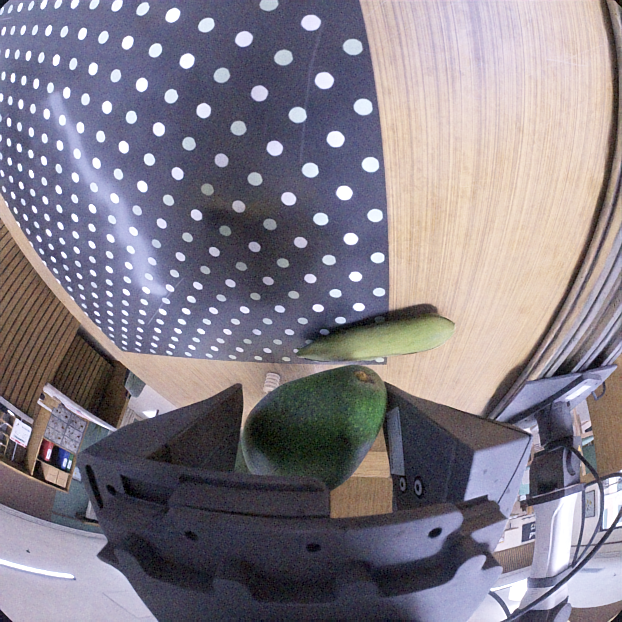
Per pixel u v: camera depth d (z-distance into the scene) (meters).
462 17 0.074
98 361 2.321
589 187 0.125
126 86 0.122
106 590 1.313
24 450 2.124
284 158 0.168
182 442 0.066
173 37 0.098
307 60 0.115
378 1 0.080
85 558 1.790
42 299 1.441
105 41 0.087
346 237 0.211
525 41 0.070
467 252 0.203
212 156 0.170
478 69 0.098
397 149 0.153
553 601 0.091
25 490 1.857
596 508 2.222
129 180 0.185
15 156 0.146
